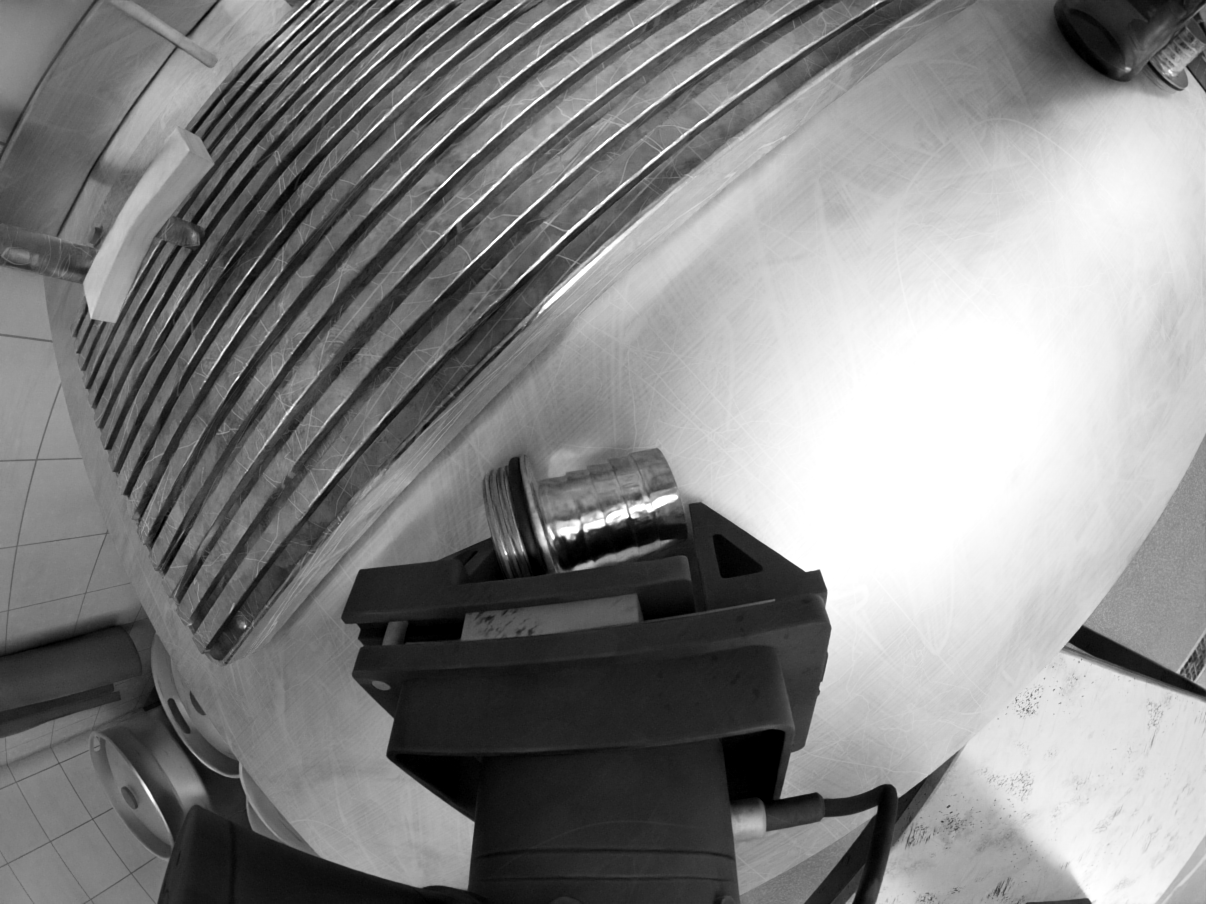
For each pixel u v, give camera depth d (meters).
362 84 0.170
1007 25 0.150
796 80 0.171
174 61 0.248
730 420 0.183
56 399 0.415
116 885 0.696
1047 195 0.155
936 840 0.220
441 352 0.159
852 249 0.174
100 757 0.884
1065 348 0.157
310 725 0.221
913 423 0.171
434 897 0.059
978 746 0.218
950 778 0.220
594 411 0.192
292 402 0.171
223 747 0.957
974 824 0.216
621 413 0.190
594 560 0.158
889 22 0.161
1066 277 0.155
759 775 0.128
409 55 0.162
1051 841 0.202
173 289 0.190
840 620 0.177
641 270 0.188
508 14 0.155
